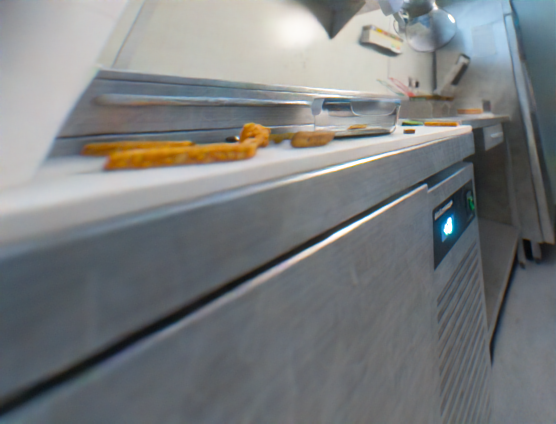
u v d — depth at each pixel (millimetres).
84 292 140
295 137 333
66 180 183
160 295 164
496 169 1675
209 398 176
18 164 165
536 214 1478
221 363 185
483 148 1081
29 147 170
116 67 601
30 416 122
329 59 1205
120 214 159
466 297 560
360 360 287
